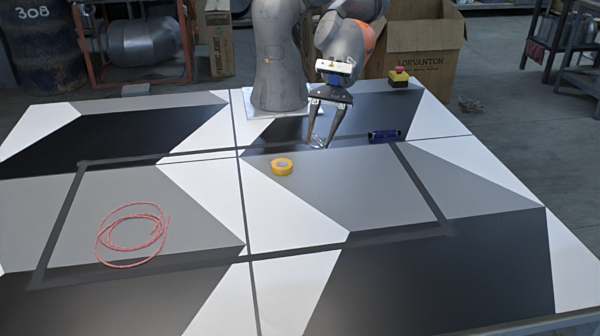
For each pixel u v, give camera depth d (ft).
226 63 13.925
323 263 3.482
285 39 5.173
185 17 14.266
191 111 5.687
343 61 3.734
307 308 3.121
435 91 12.242
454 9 11.695
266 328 2.982
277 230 3.803
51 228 3.811
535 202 4.123
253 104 5.724
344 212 4.005
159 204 4.096
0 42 12.731
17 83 13.508
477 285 3.291
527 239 3.704
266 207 4.063
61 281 3.312
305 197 4.188
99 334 2.931
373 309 3.113
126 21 14.096
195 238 3.717
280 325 3.002
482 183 4.378
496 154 10.269
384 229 3.814
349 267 3.447
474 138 5.121
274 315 3.071
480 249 3.608
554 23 13.109
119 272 3.393
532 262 3.483
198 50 16.248
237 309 3.112
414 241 3.689
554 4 20.573
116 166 4.624
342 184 4.363
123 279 3.336
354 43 3.808
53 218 3.922
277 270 3.420
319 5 5.064
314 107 3.659
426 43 11.321
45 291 3.230
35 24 11.861
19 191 4.256
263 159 4.739
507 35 17.919
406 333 2.948
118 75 14.267
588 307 3.116
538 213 3.989
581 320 3.256
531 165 9.884
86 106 5.818
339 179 4.433
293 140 5.074
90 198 4.168
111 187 4.315
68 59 12.802
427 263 3.481
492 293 3.226
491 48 16.542
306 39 13.462
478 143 5.026
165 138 5.111
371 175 4.492
